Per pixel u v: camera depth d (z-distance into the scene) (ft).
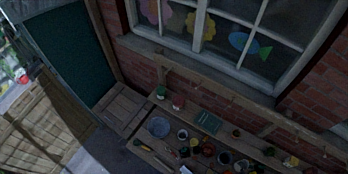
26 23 2.567
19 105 3.149
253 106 2.778
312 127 2.579
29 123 3.618
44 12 2.864
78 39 4.231
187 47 3.613
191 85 4.034
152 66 4.445
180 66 3.170
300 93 2.296
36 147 4.084
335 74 1.663
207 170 4.018
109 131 7.419
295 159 2.842
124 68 5.685
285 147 3.612
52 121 4.493
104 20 4.063
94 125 6.847
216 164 4.176
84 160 6.431
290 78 2.531
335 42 1.415
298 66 2.273
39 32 2.996
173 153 4.280
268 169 4.027
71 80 4.662
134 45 3.892
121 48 4.692
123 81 6.312
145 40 4.010
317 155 3.024
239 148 3.395
